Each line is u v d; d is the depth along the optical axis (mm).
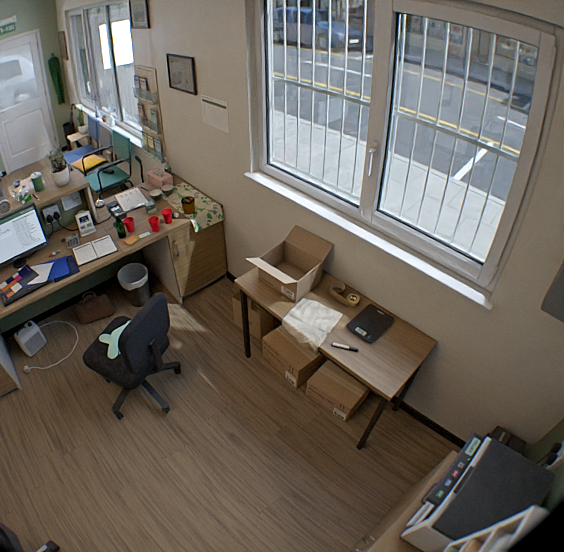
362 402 2206
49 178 4989
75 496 1578
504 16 994
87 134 4789
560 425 1134
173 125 3004
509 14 975
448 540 693
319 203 2126
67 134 5496
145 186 3144
